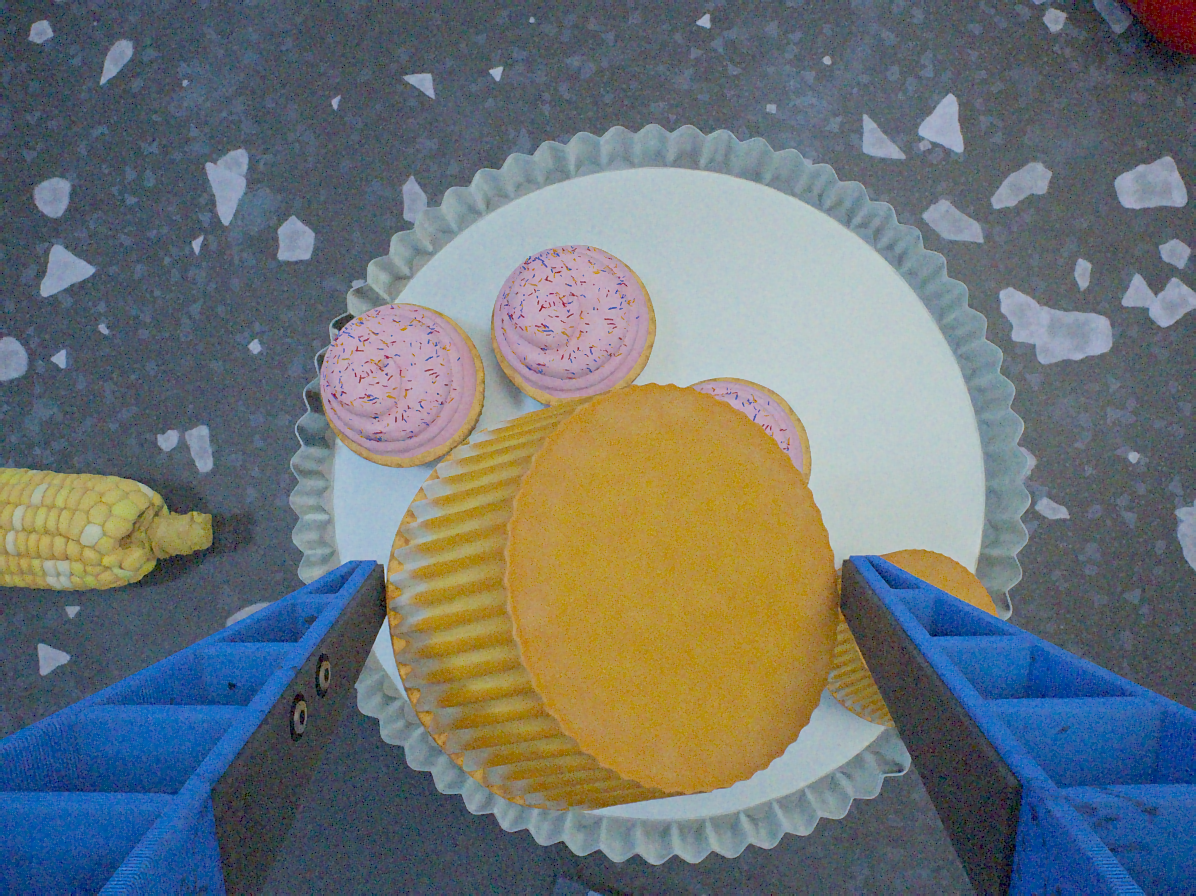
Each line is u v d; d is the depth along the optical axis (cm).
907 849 36.1
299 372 39.0
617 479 12.2
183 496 38.7
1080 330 37.6
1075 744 9.0
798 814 35.3
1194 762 8.7
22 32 41.0
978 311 37.8
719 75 39.2
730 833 35.5
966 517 37.0
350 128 39.8
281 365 39.0
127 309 39.6
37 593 38.6
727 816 36.3
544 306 32.9
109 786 9.2
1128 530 36.8
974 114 38.6
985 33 38.9
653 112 39.2
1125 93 38.4
